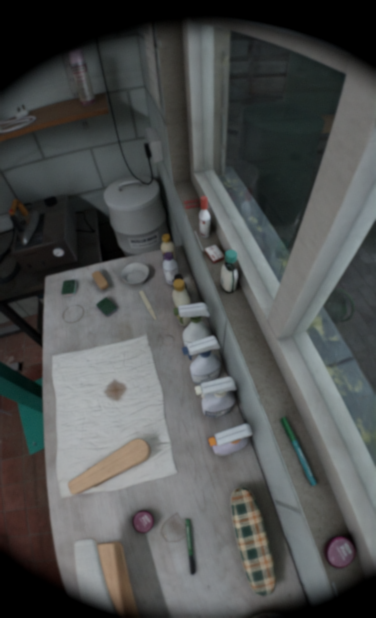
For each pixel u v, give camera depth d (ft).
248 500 2.079
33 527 4.318
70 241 3.859
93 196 4.624
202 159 2.815
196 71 2.072
